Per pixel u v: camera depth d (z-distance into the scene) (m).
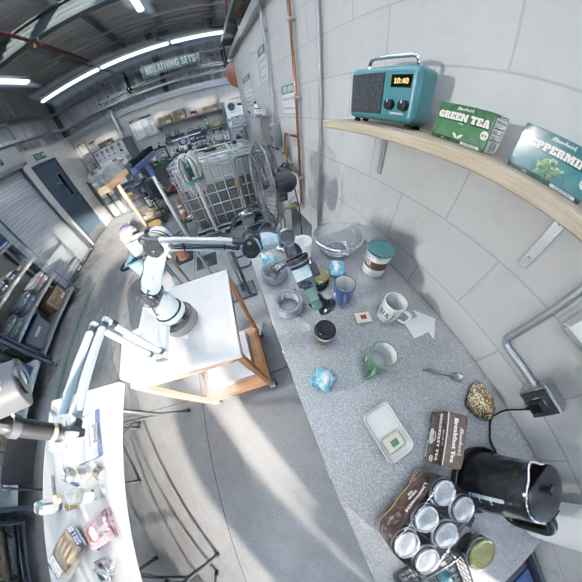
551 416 0.224
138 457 1.012
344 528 0.715
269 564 0.604
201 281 0.860
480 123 0.194
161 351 0.520
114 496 0.405
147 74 2.133
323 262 0.815
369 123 0.400
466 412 0.389
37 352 1.386
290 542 0.690
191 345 0.653
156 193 4.274
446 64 0.225
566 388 0.196
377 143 0.571
